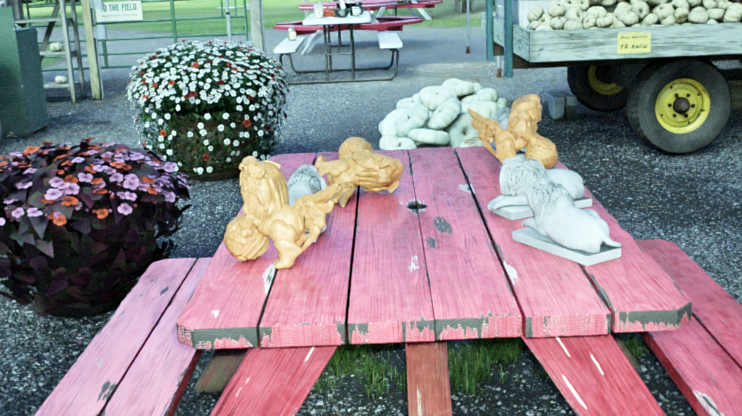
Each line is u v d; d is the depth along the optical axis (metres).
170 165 3.609
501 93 9.167
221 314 1.539
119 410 1.939
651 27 5.449
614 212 4.682
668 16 5.538
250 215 1.747
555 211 1.778
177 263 2.924
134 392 2.021
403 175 2.512
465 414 2.647
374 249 1.859
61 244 3.283
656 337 2.191
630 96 5.859
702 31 5.457
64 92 10.883
